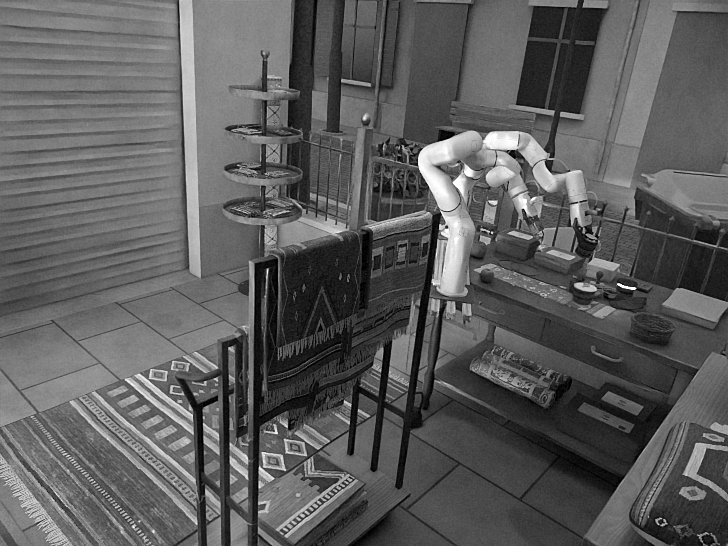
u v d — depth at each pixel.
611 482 2.525
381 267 1.593
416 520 2.228
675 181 3.174
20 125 3.158
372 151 3.711
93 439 2.491
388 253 1.601
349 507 1.992
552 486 2.469
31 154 3.255
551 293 2.430
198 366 3.094
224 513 1.654
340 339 1.635
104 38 3.332
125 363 3.070
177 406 2.755
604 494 2.451
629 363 2.130
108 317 3.524
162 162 3.877
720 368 1.718
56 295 3.644
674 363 1.982
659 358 2.012
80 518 2.094
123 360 3.095
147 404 2.750
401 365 3.292
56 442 2.454
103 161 3.576
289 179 3.635
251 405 1.406
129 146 3.671
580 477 2.538
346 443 2.617
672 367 2.028
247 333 1.475
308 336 1.453
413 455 2.579
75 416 2.623
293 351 1.485
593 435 2.426
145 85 3.604
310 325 1.445
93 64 3.332
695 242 2.566
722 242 2.838
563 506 2.365
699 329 2.225
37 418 2.588
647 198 3.269
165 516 2.136
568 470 2.574
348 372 1.943
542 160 2.506
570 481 2.508
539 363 3.187
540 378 2.795
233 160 4.064
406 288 1.728
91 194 3.586
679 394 2.025
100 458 2.387
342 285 1.486
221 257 4.263
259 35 3.894
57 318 3.458
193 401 1.593
